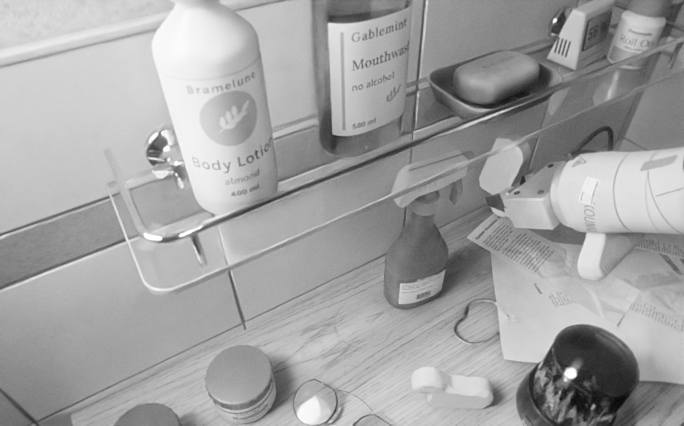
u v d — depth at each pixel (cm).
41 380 50.2
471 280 68.8
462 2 50.2
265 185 36.0
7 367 46.9
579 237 73.8
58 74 34.2
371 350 61.0
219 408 52.7
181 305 54.7
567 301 65.1
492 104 46.6
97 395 56.2
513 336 61.2
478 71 44.6
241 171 33.8
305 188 33.7
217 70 28.5
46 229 40.7
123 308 50.4
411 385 57.5
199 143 31.9
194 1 27.2
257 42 30.4
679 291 65.9
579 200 42.4
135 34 35.4
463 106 43.3
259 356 54.8
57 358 49.6
